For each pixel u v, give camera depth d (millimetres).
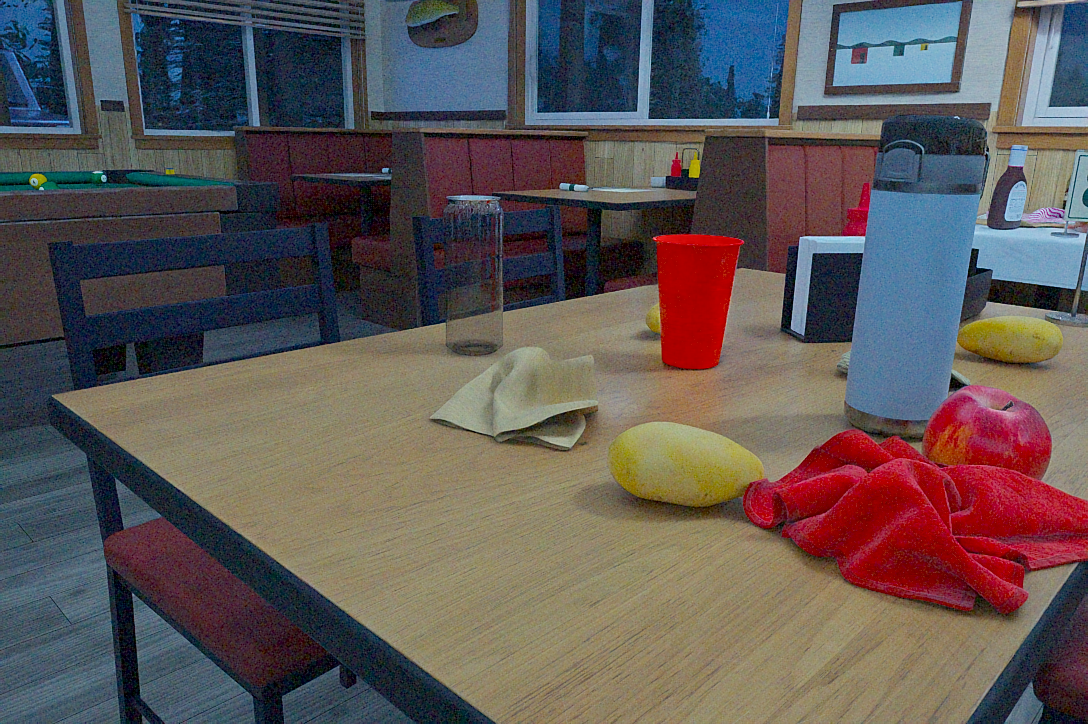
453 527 508
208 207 2535
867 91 3476
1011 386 828
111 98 4634
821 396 784
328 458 612
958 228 621
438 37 5325
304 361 872
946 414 551
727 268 834
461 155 3992
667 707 350
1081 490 580
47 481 2358
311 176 4669
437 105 5489
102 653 1587
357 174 4935
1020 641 402
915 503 445
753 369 873
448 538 494
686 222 4264
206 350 3803
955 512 493
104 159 4671
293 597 447
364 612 416
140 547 1043
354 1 5512
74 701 1453
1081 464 627
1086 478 601
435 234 1443
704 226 2806
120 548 1049
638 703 352
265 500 540
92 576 1861
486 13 5010
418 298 4070
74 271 1021
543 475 589
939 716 348
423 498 548
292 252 1254
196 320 1150
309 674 904
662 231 4384
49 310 2258
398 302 4212
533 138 4412
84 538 2033
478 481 576
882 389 662
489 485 570
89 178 3303
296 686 894
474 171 4059
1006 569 451
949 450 542
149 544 1051
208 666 1555
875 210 649
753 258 2696
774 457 630
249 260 1202
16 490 2295
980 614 424
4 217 2156
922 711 351
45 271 2232
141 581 999
